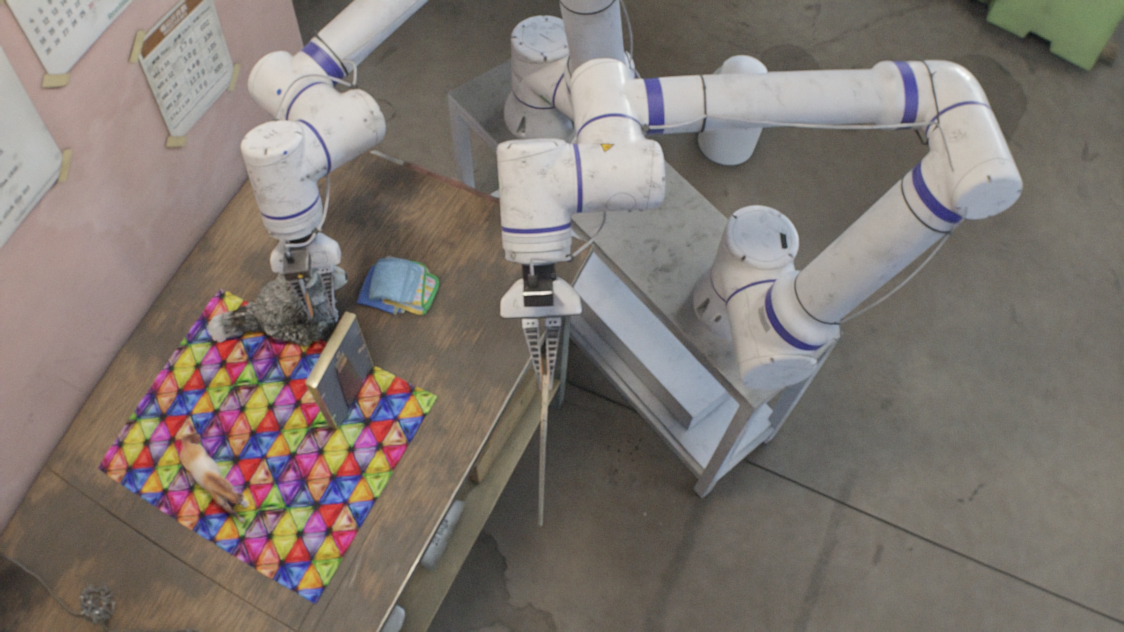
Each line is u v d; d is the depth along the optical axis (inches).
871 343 110.19
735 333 69.87
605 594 94.94
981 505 99.99
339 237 76.07
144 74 59.75
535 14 136.17
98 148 58.42
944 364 108.98
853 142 125.76
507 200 49.45
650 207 50.45
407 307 72.30
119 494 64.52
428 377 70.12
